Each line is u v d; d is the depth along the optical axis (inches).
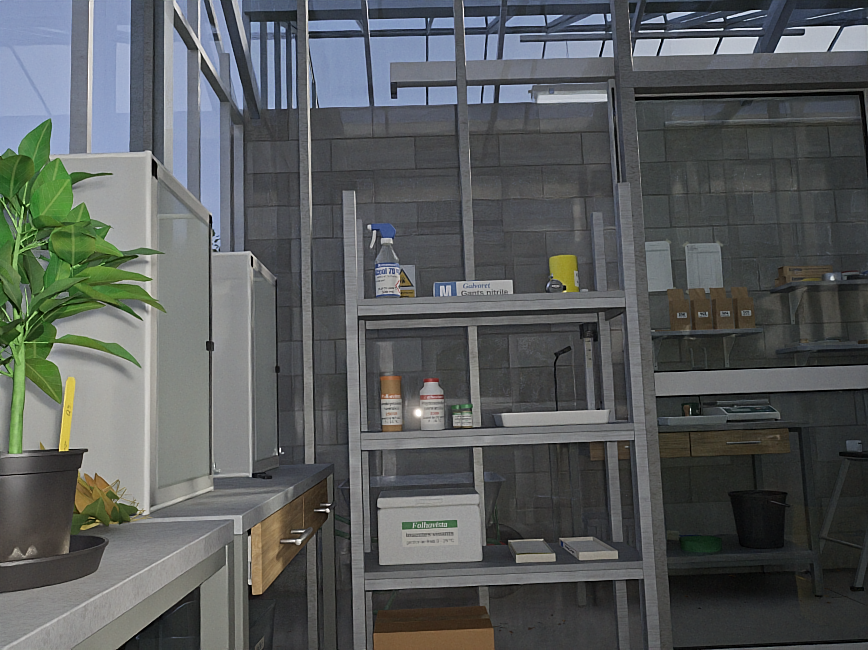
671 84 104.80
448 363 173.62
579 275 176.60
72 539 31.85
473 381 99.64
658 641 82.29
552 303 86.39
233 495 58.57
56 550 28.41
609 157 179.99
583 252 177.24
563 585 163.67
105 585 26.69
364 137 179.29
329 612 94.03
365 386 97.50
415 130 179.74
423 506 87.14
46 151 30.44
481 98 361.48
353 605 82.04
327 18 205.00
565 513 170.34
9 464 27.08
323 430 171.29
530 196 178.50
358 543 82.79
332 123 179.50
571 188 178.93
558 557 87.09
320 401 172.02
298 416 171.53
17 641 20.10
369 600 94.49
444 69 106.91
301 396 172.05
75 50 92.32
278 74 249.54
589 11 206.36
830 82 105.40
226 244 161.85
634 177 103.26
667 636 96.47
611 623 133.16
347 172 178.25
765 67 107.75
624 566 83.19
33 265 31.67
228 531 42.60
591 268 176.85
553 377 173.88
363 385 97.51
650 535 83.55
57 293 31.01
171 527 41.36
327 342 173.57
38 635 21.17
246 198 177.12
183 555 34.36
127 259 34.36
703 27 330.75
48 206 29.61
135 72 104.27
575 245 177.39
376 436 84.22
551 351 174.43
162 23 105.15
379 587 82.42
